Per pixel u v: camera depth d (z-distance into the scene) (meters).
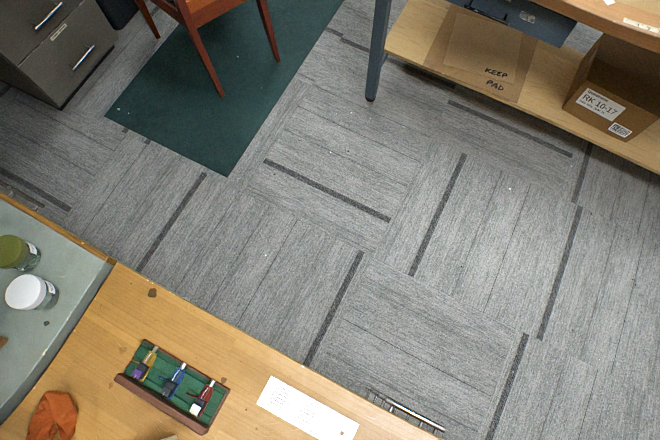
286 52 2.016
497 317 1.607
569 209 1.769
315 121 1.891
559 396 1.509
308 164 1.816
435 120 1.906
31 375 0.717
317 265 1.661
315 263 1.664
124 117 1.874
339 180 1.792
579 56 1.786
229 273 1.643
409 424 0.699
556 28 1.166
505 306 1.622
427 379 1.525
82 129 1.853
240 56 2.002
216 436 0.685
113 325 0.743
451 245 1.702
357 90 1.954
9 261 0.711
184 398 0.696
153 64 1.977
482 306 1.620
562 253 1.701
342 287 1.633
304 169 1.807
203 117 1.881
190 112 1.889
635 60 1.538
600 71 1.514
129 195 1.748
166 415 0.694
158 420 0.691
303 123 1.886
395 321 1.593
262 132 1.865
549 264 1.684
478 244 1.706
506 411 1.490
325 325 1.583
